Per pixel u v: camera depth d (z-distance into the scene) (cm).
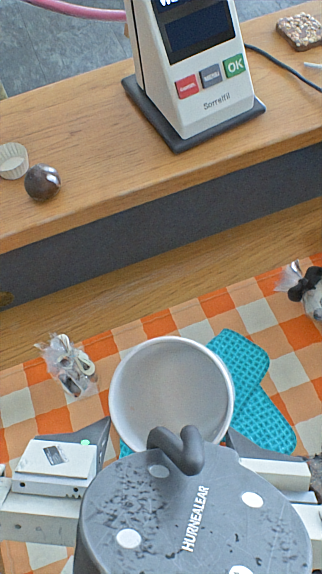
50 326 61.4
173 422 38.9
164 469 14.4
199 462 12.7
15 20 252.4
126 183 47.7
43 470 24.2
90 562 11.0
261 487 14.2
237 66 45.2
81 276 62.7
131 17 44.4
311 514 23.8
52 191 46.5
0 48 242.1
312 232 63.8
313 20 55.1
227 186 57.3
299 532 12.6
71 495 23.6
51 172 46.2
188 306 60.5
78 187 48.1
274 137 48.5
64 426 55.1
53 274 60.1
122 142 50.4
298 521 13.0
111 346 59.1
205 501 13.3
